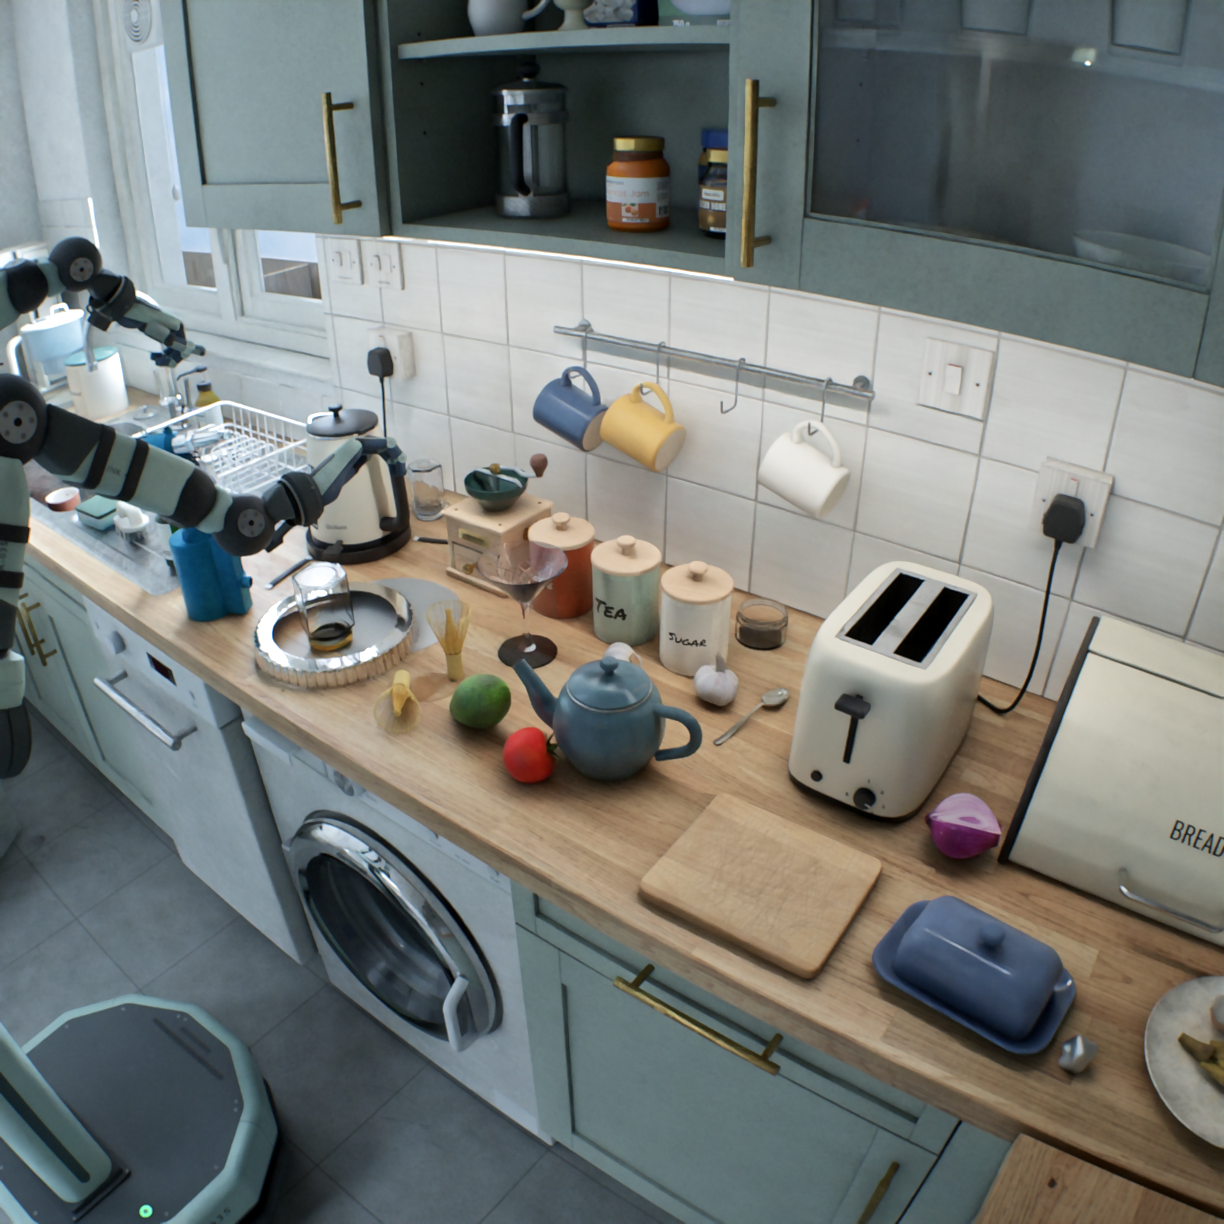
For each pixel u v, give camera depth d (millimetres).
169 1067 1397
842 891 893
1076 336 685
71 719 2150
